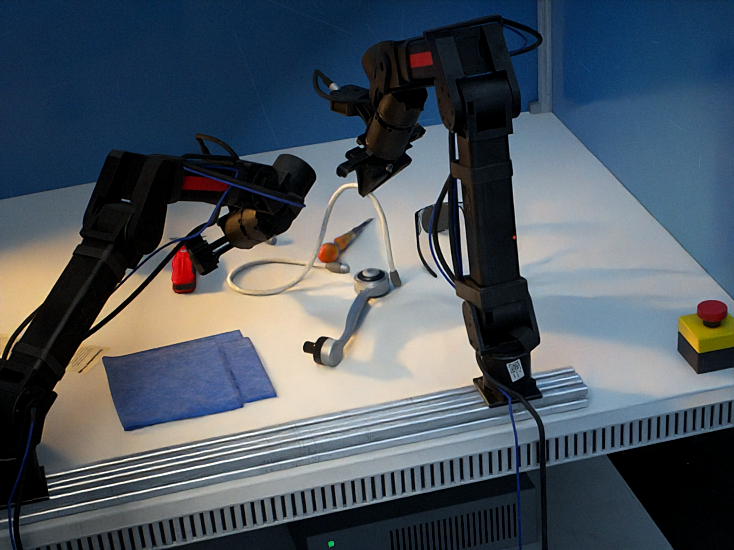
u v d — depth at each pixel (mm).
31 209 2629
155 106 2693
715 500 3347
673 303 2385
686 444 3513
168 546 1953
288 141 2826
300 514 2007
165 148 2740
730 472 3430
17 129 2612
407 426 2053
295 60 2752
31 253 2495
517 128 2913
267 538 2818
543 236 2556
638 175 2647
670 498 3349
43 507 1910
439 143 2853
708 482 3399
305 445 2008
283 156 2254
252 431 2029
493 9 2848
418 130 2330
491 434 2095
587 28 2724
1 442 1852
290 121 2808
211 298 2376
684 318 2238
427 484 2059
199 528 1959
